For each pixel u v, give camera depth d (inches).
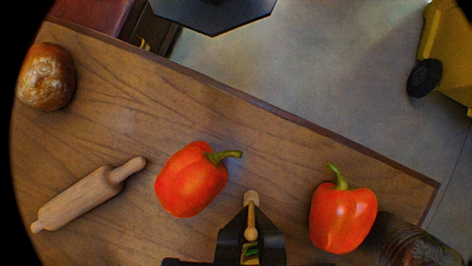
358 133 41.48
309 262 11.99
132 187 11.43
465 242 44.13
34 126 11.02
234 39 39.67
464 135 42.22
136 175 11.39
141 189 11.45
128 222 11.55
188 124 11.29
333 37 40.13
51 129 11.07
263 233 7.56
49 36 10.69
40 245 11.51
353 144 11.59
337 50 40.32
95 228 11.52
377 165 11.72
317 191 10.30
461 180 42.90
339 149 11.60
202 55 39.71
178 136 11.32
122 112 11.15
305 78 40.51
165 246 11.70
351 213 8.88
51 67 9.23
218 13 10.61
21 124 10.97
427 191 11.92
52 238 11.50
